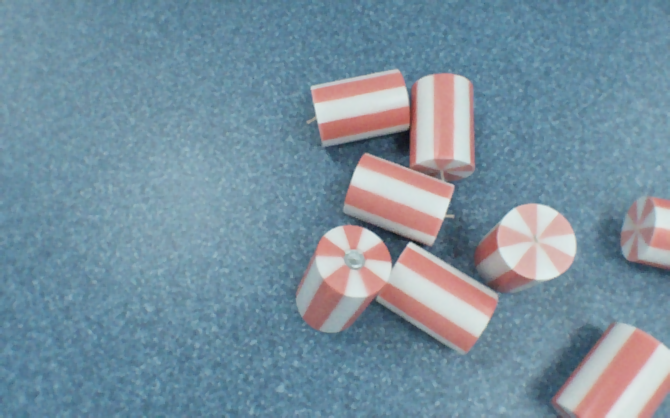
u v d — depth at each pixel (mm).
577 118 583
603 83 597
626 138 574
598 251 535
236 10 641
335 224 550
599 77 599
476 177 564
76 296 532
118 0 650
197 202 562
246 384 501
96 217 559
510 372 499
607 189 556
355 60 614
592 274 527
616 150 570
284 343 513
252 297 528
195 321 522
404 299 463
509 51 613
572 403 437
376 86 524
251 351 511
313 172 570
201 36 630
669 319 511
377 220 503
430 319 459
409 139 580
